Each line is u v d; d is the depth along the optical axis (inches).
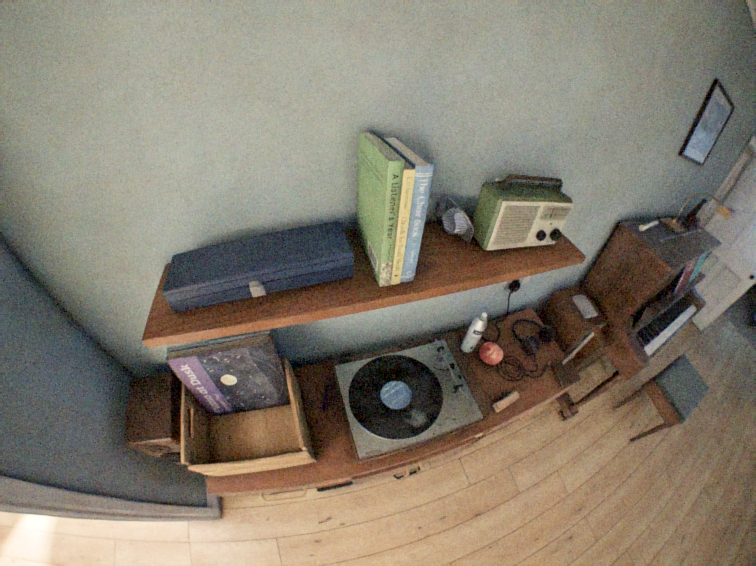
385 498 46.95
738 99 22.86
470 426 31.38
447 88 18.42
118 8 7.65
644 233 36.37
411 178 15.18
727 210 26.26
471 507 44.64
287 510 43.53
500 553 36.25
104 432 21.88
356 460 29.66
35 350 15.17
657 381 44.08
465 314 44.18
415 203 16.55
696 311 48.93
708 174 40.01
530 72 18.09
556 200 21.83
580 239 39.61
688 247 35.50
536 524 39.71
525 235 23.81
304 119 17.81
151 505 23.62
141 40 9.67
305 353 39.19
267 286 19.46
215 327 17.57
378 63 15.98
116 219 17.29
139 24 8.92
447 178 24.96
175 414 27.26
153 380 28.91
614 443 50.41
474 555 36.66
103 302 22.09
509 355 41.00
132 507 20.21
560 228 24.39
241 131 16.91
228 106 15.26
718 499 30.13
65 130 10.84
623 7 12.88
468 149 23.11
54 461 13.34
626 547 30.61
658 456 44.56
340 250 20.04
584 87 19.64
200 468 21.80
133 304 23.86
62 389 17.54
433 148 22.31
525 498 44.60
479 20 14.31
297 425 25.56
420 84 17.81
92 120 11.49
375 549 38.65
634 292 37.08
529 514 41.69
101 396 23.56
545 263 24.12
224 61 12.90
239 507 42.36
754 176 44.98
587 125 23.31
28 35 5.75
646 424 52.28
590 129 23.79
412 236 18.38
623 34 15.05
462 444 38.71
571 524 38.02
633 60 17.29
